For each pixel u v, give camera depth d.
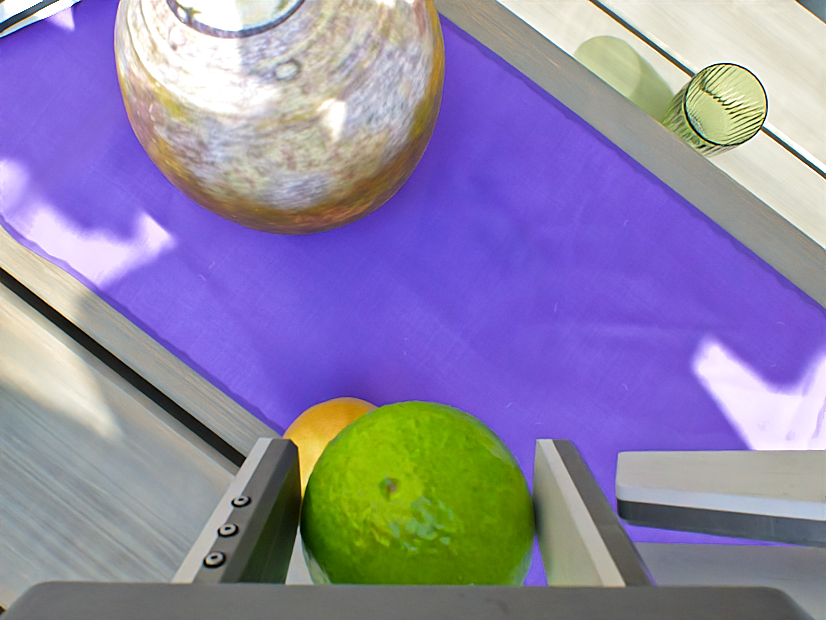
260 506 0.106
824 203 0.651
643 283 0.323
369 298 0.322
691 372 0.322
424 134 0.257
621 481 0.116
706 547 0.129
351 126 0.224
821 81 0.654
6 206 0.320
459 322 0.322
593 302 0.323
